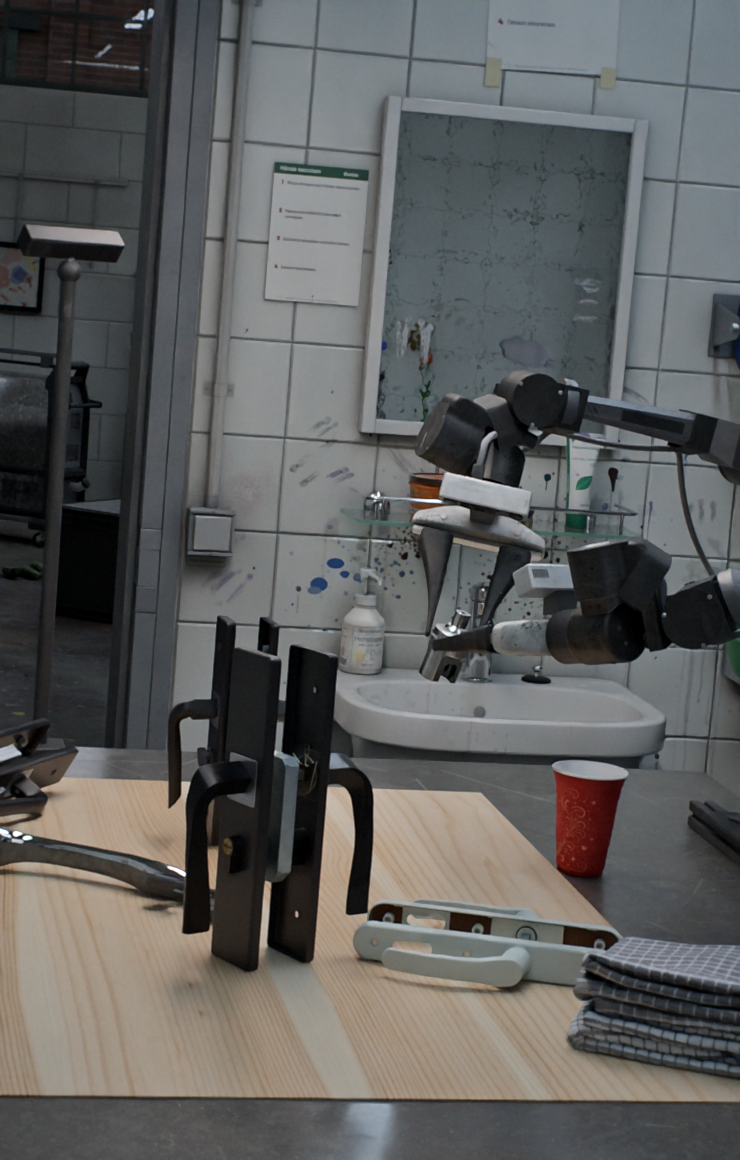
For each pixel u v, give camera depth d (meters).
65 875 2.311
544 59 3.728
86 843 2.438
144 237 3.759
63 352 2.771
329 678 2.055
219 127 3.650
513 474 2.433
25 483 11.178
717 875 2.532
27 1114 1.690
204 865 2.020
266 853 2.042
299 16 3.647
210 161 3.656
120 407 12.863
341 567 3.788
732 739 3.969
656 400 3.852
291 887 2.118
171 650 3.748
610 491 3.858
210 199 3.664
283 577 3.776
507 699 3.762
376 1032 1.924
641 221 3.799
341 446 3.762
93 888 2.274
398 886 2.373
